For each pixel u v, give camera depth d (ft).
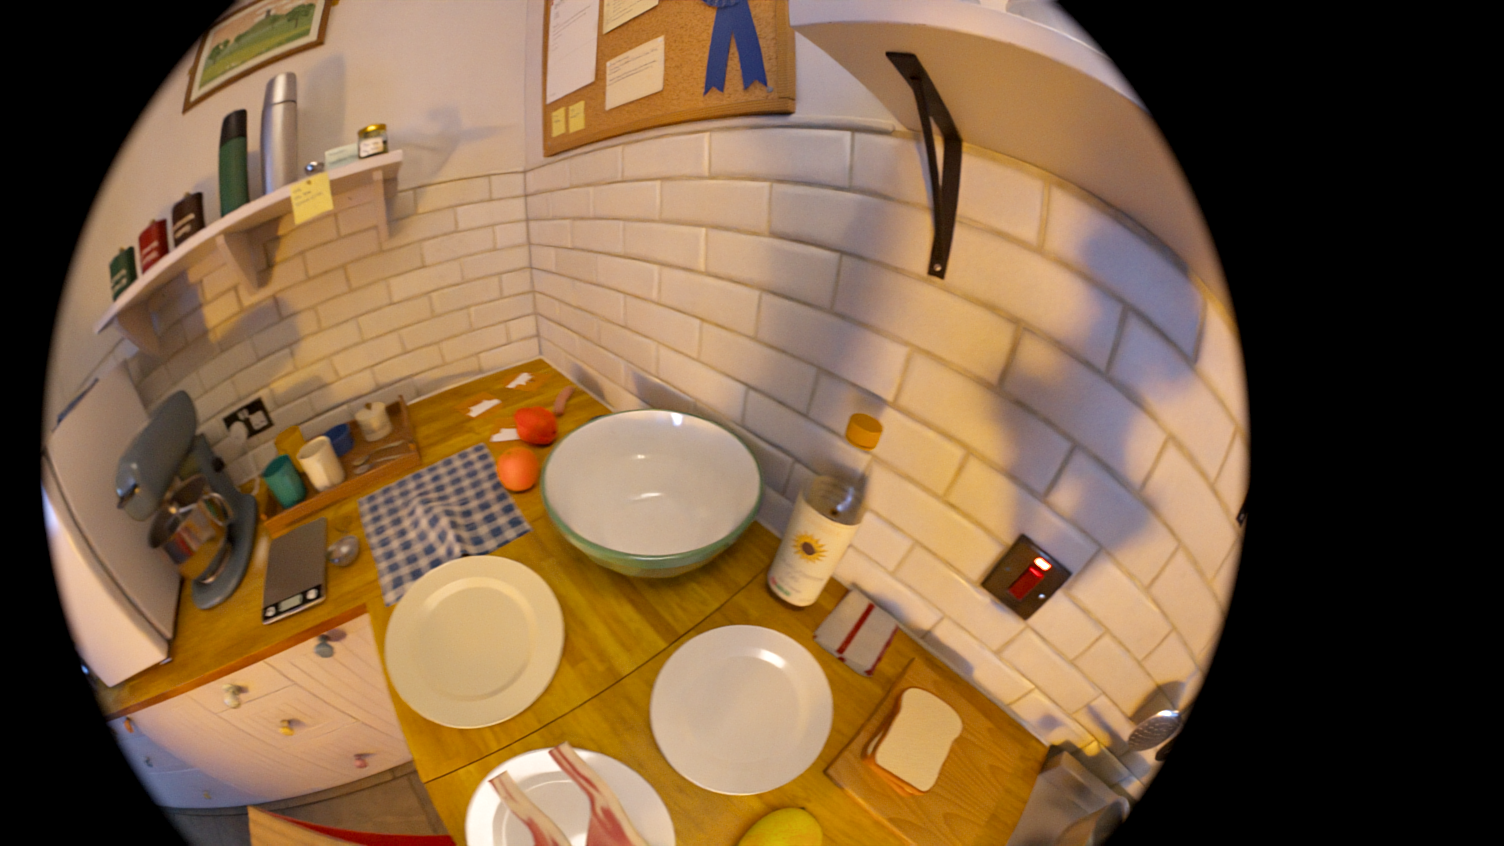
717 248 1.463
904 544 1.232
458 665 1.217
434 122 1.833
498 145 2.270
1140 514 0.356
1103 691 0.378
